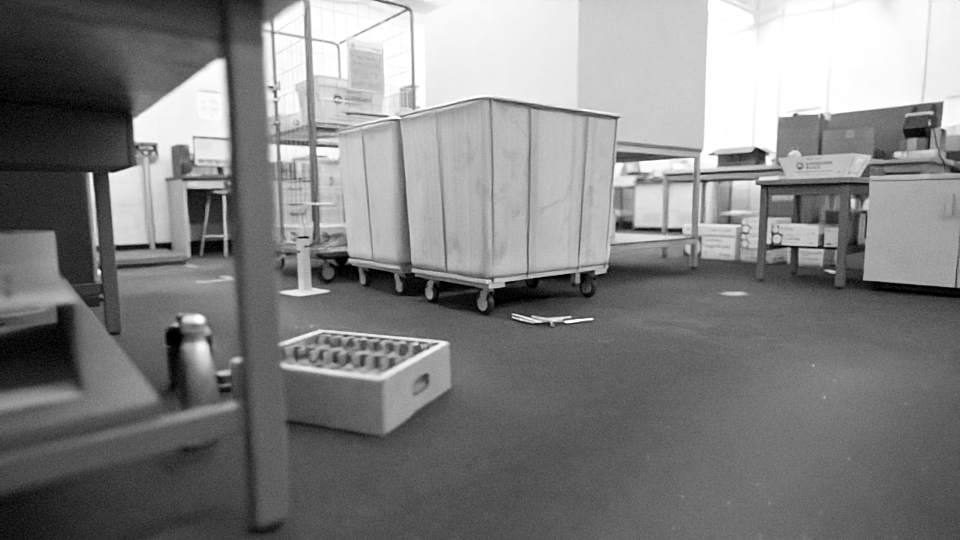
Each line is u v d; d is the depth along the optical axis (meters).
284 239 3.691
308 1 3.153
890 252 2.870
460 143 2.339
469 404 1.352
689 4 3.636
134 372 0.874
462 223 2.393
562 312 2.466
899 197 2.824
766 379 1.520
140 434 0.719
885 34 6.813
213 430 0.776
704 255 4.735
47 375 0.855
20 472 0.644
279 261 4.125
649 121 3.472
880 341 1.914
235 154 0.760
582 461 1.050
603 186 2.730
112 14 0.666
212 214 5.533
